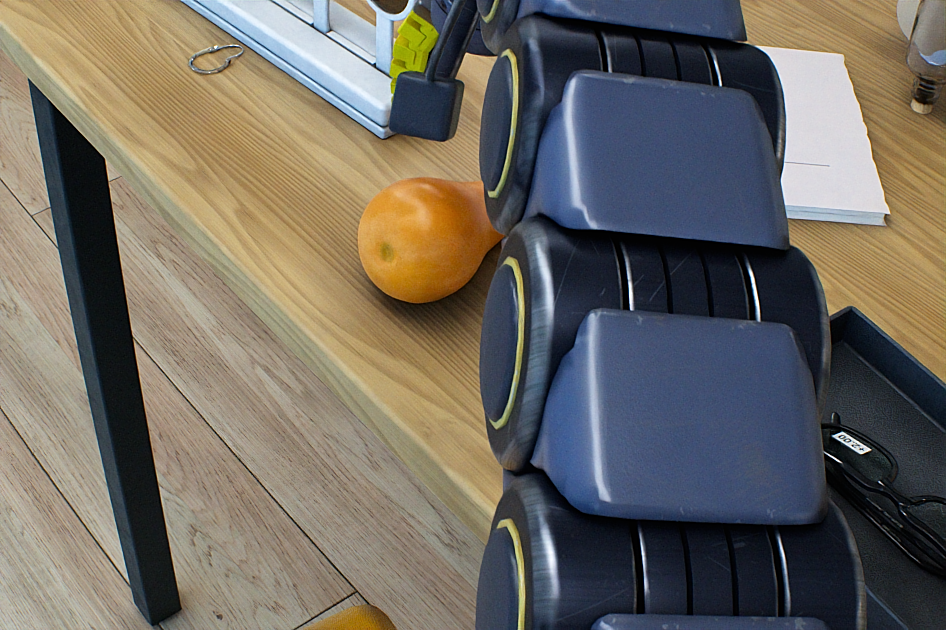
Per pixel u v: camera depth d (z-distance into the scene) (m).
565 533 0.240
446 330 0.735
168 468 1.624
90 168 1.049
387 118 0.845
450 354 0.722
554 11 0.300
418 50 0.635
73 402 1.692
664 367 0.255
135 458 1.279
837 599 0.242
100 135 0.863
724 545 0.244
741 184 0.280
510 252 0.284
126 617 1.467
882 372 0.717
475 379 0.709
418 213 0.706
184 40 0.931
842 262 0.790
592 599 0.234
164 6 0.963
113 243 1.110
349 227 0.793
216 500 1.593
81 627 1.453
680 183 0.277
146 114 0.866
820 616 0.241
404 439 0.687
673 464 0.247
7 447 1.633
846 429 0.674
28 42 0.925
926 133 0.892
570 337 0.258
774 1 1.007
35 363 1.738
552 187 0.276
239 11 0.916
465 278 0.722
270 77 0.901
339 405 1.711
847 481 0.656
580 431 0.248
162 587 1.423
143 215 1.960
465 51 0.546
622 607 0.235
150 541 1.365
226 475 1.621
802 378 0.261
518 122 0.292
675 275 0.267
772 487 0.249
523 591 0.242
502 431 0.278
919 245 0.806
